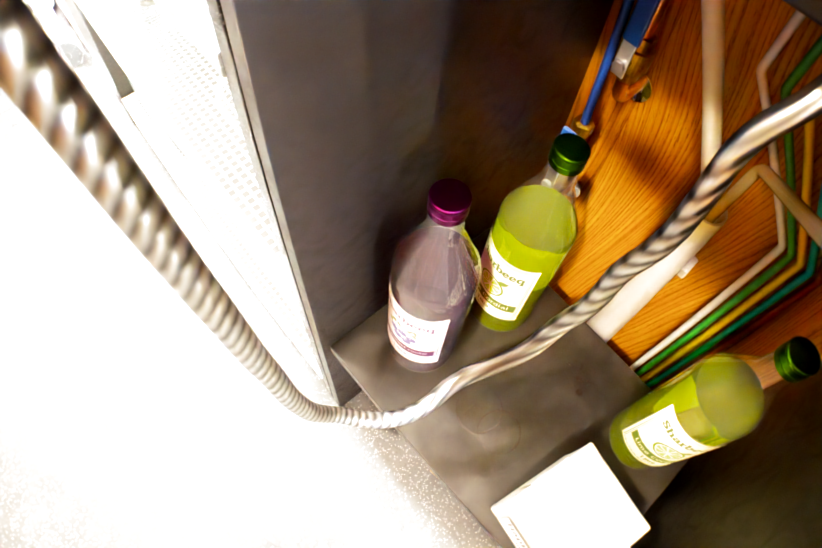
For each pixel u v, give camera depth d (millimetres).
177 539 774
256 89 273
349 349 640
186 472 827
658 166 564
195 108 663
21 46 98
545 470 538
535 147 632
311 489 833
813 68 365
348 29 286
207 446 851
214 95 675
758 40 389
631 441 546
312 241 433
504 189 664
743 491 429
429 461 584
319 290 509
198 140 638
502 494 571
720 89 391
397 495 838
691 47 446
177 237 177
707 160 440
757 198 478
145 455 832
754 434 515
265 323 963
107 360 904
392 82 351
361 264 533
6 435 820
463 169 535
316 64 290
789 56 375
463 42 371
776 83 398
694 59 451
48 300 948
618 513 487
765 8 369
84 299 956
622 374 646
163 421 863
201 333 944
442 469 580
